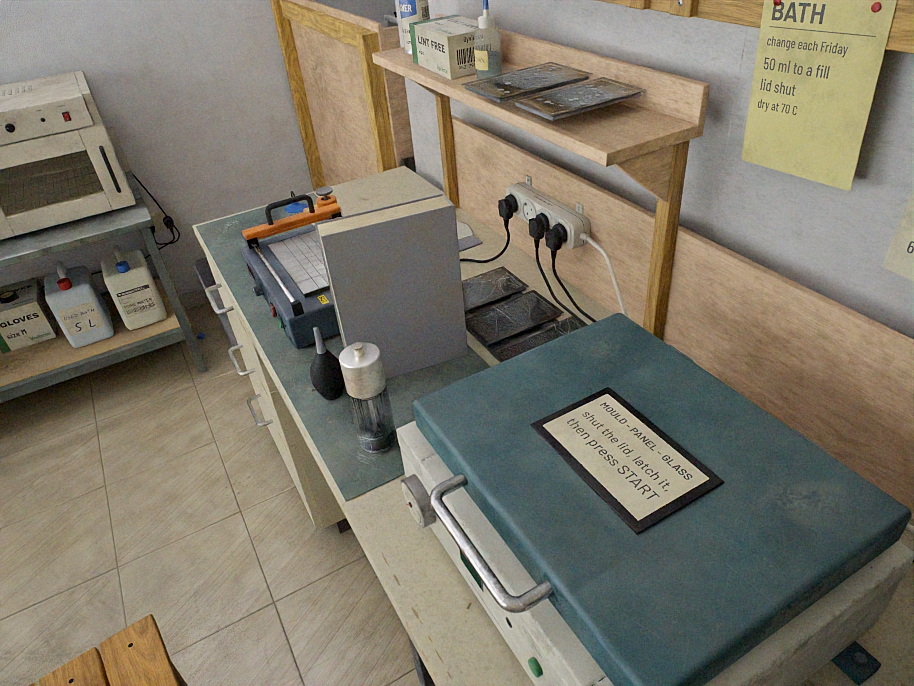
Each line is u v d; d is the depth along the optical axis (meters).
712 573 0.545
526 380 0.763
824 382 0.824
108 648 1.061
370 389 0.864
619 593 0.537
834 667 0.653
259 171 2.610
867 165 0.734
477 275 1.267
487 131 1.449
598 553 0.569
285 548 1.719
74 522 1.847
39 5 2.014
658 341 0.803
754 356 0.913
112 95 2.229
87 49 2.130
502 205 1.256
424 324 1.039
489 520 0.650
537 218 1.182
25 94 1.907
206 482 1.931
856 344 0.764
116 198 2.018
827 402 0.831
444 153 1.494
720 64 0.857
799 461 0.634
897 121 0.690
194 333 2.580
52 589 1.673
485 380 0.769
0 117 1.774
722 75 0.860
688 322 1.008
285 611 1.572
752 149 0.818
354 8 2.483
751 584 0.534
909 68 0.662
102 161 1.949
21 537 1.819
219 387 2.292
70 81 1.997
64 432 2.162
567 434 0.683
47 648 1.543
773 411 0.918
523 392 0.747
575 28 1.077
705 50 0.869
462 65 1.119
